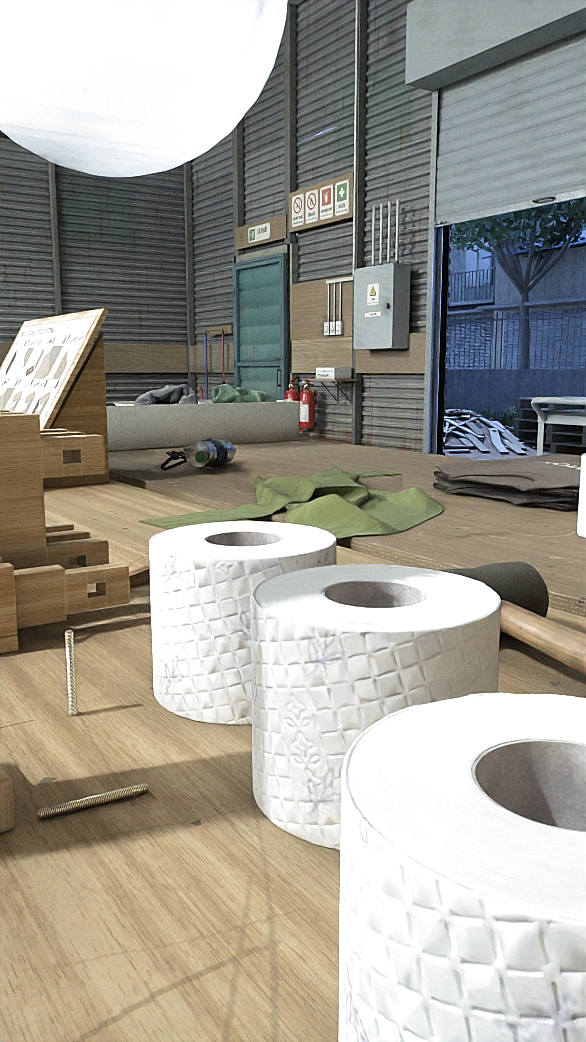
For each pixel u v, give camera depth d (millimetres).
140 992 260
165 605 464
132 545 926
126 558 862
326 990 261
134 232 9472
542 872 165
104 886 314
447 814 186
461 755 215
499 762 222
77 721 462
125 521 1073
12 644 574
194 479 1486
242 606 444
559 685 514
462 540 952
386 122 6769
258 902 304
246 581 442
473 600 360
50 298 9028
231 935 287
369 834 180
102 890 312
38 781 394
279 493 1183
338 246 7438
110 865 327
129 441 2019
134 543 936
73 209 9045
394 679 321
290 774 344
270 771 354
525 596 586
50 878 319
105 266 9341
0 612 566
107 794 373
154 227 9596
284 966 272
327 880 318
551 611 671
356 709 324
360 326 6884
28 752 424
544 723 234
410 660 320
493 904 156
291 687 336
